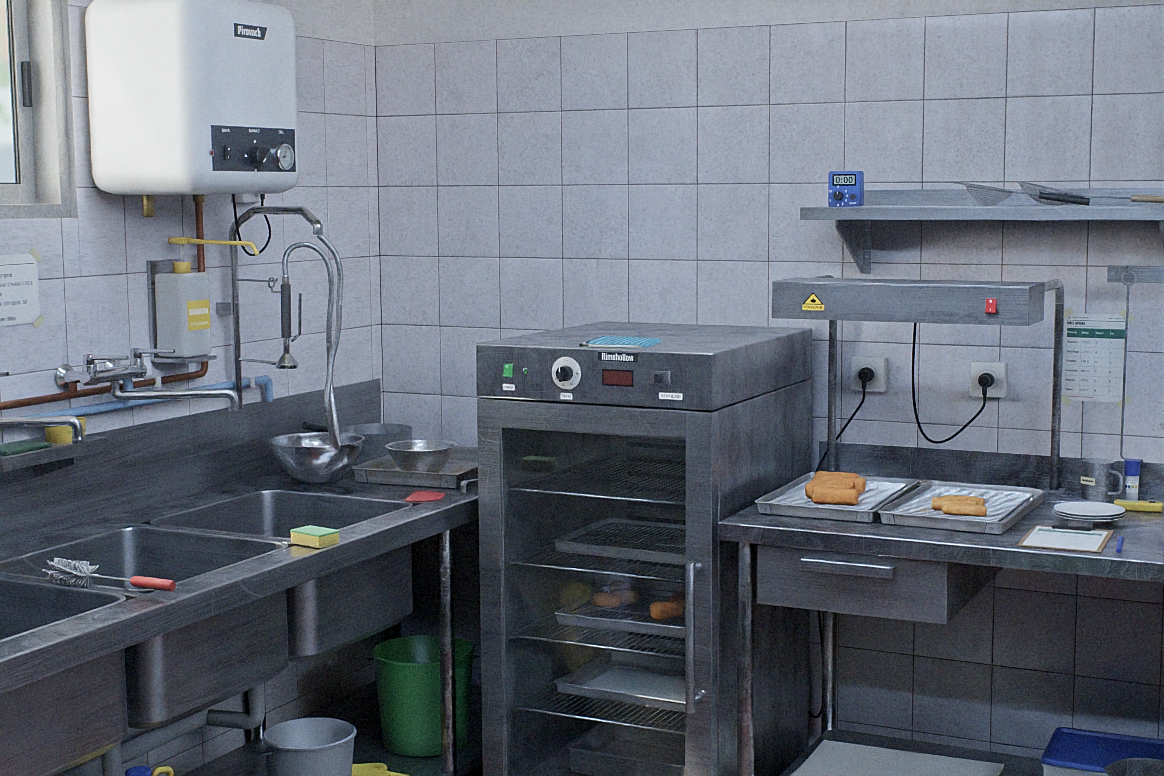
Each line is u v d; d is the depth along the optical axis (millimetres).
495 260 4522
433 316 4633
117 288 3729
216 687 3217
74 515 3633
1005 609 3995
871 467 4081
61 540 3477
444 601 3883
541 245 4452
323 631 3537
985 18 3853
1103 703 3915
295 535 3414
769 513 3597
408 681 4006
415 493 3978
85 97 3611
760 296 4186
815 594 3462
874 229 4031
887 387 4059
